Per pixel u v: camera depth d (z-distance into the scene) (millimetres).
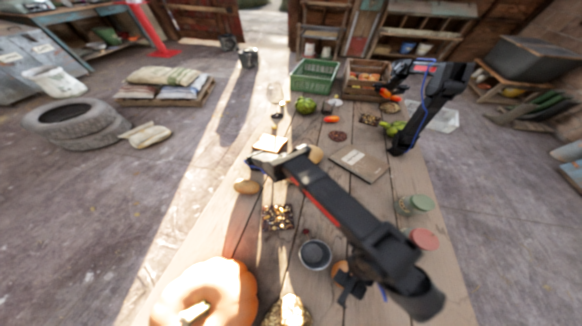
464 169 1652
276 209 590
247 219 572
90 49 2874
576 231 1286
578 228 1302
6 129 1806
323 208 266
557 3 2342
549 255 1170
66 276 1007
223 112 2134
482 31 2877
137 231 1184
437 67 546
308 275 474
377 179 696
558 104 1916
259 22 5309
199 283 360
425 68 597
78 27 2857
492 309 972
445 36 2708
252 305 359
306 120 941
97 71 2757
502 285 1049
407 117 993
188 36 3860
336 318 419
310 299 441
